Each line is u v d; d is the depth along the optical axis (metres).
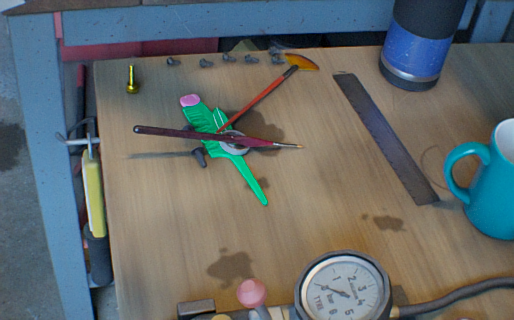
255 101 0.712
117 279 0.548
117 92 0.713
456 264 0.601
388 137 0.712
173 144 0.667
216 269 0.567
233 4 0.849
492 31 0.983
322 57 0.801
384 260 0.595
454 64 0.827
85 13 0.804
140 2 0.804
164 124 0.686
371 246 0.605
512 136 0.625
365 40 1.583
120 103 0.701
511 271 0.601
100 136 0.666
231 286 0.557
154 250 0.574
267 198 0.632
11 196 1.574
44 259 1.460
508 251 0.618
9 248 1.467
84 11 0.801
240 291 0.450
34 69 0.837
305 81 0.764
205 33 0.872
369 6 0.903
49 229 1.072
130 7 0.814
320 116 0.724
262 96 0.722
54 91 0.871
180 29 0.858
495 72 0.828
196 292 0.549
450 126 0.739
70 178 0.998
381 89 0.771
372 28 0.933
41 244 1.488
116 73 0.736
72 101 1.516
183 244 0.582
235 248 0.586
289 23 0.893
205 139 0.644
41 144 0.934
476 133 0.736
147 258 0.567
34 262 1.450
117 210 0.600
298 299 0.488
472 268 0.599
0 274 1.415
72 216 1.062
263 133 0.694
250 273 0.569
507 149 0.637
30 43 0.807
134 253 0.569
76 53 1.605
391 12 0.920
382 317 0.470
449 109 0.761
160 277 0.555
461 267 0.599
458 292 0.562
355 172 0.670
